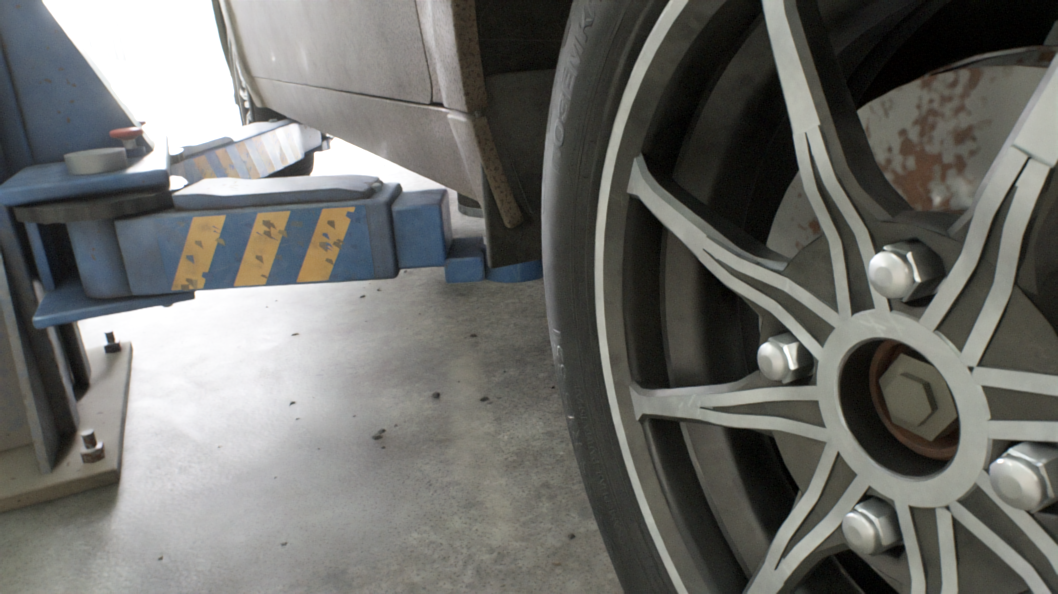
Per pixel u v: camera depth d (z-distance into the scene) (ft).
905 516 0.969
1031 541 0.817
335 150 11.726
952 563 0.914
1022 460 0.770
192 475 2.819
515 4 1.814
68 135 2.913
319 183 2.639
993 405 0.829
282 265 2.587
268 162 5.036
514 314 4.285
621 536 1.565
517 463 2.779
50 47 2.805
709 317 1.488
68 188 2.456
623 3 1.190
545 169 1.566
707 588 1.396
